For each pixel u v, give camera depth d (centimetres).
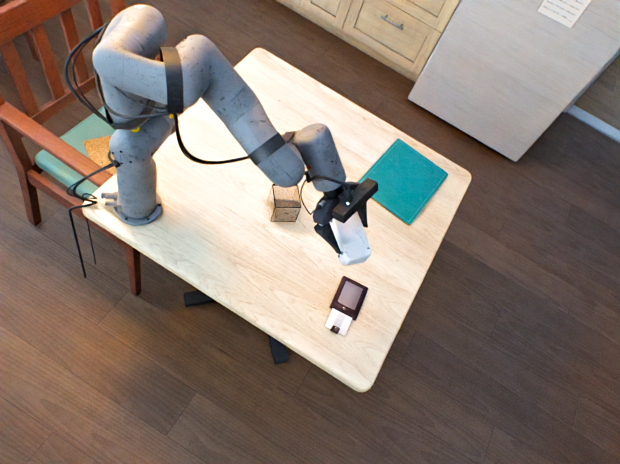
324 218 114.0
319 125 108.4
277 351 205.5
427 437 206.1
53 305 196.4
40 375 183.0
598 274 274.5
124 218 139.0
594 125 341.8
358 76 308.8
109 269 209.1
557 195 298.3
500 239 270.0
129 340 196.7
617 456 222.6
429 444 204.9
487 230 271.0
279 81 182.6
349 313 141.6
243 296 137.1
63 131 237.4
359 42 318.6
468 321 239.0
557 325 250.5
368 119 183.9
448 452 205.1
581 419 227.5
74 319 195.7
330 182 111.4
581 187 307.1
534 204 289.8
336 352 135.5
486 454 208.6
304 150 107.7
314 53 309.6
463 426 212.3
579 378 238.1
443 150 294.1
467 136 305.4
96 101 250.9
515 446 213.4
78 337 192.7
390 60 316.8
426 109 301.7
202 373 197.1
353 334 139.4
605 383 240.3
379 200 165.0
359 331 140.3
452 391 219.0
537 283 260.9
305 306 140.1
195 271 137.4
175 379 193.6
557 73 251.8
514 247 269.6
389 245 157.6
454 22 258.7
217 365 200.1
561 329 249.9
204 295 209.7
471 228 268.9
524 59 254.7
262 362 205.1
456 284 248.2
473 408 217.4
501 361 232.5
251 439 189.4
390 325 143.6
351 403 205.5
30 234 208.5
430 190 172.8
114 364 191.0
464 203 276.9
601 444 223.7
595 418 229.5
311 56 307.5
